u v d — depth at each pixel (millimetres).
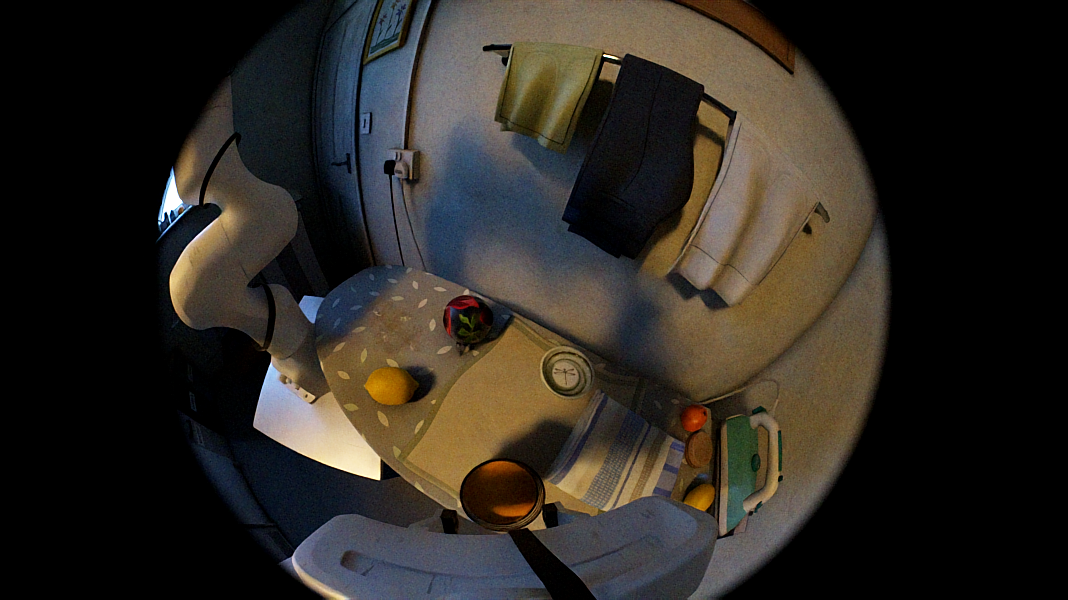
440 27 199
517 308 644
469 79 295
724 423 259
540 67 190
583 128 292
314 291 855
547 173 376
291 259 632
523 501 122
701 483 177
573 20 144
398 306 350
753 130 102
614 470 207
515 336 367
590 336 571
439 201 541
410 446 195
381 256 913
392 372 219
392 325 319
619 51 165
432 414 237
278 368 200
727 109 113
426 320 346
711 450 213
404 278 403
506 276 589
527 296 596
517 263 544
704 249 241
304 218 682
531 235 477
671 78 127
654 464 210
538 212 436
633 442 240
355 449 228
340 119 506
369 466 217
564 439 249
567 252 460
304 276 751
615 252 358
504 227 498
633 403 307
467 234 565
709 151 205
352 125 479
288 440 159
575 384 310
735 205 170
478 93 314
